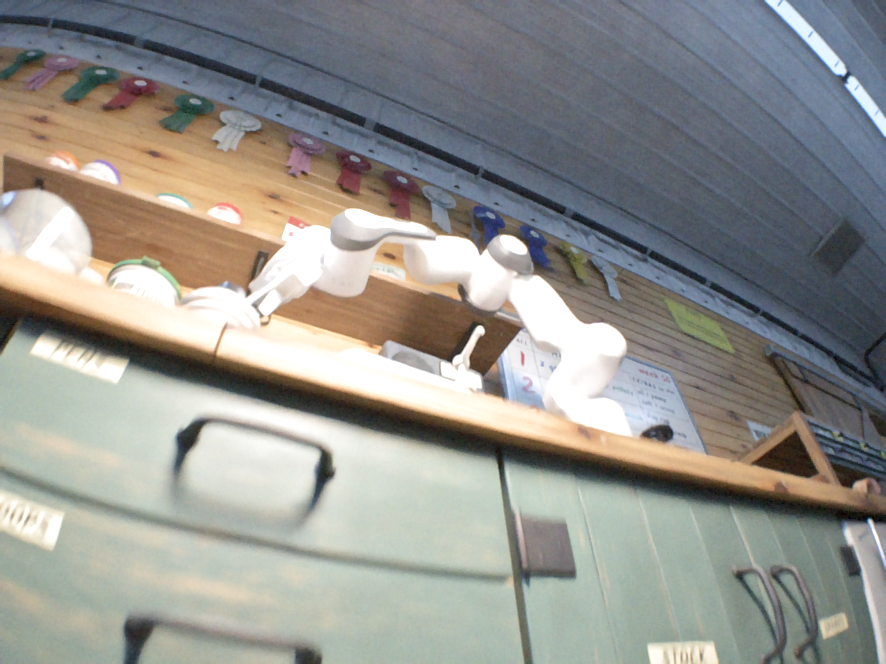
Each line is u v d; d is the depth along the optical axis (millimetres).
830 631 574
